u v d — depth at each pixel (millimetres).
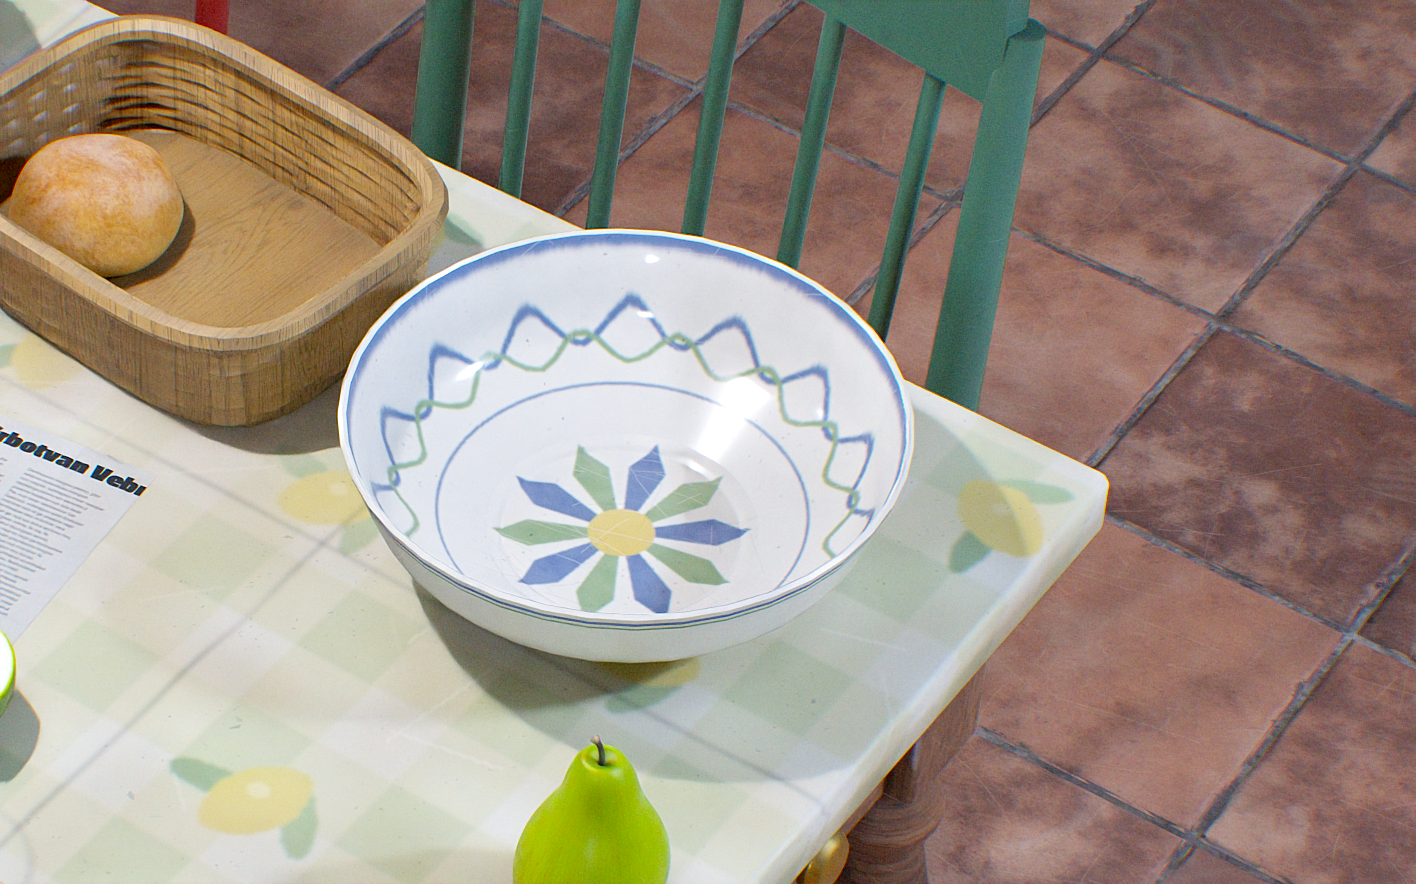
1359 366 3251
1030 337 3271
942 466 2041
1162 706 2985
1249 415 3208
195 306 2114
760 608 1862
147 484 2028
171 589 1977
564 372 2047
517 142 2438
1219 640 3033
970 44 2178
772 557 1971
